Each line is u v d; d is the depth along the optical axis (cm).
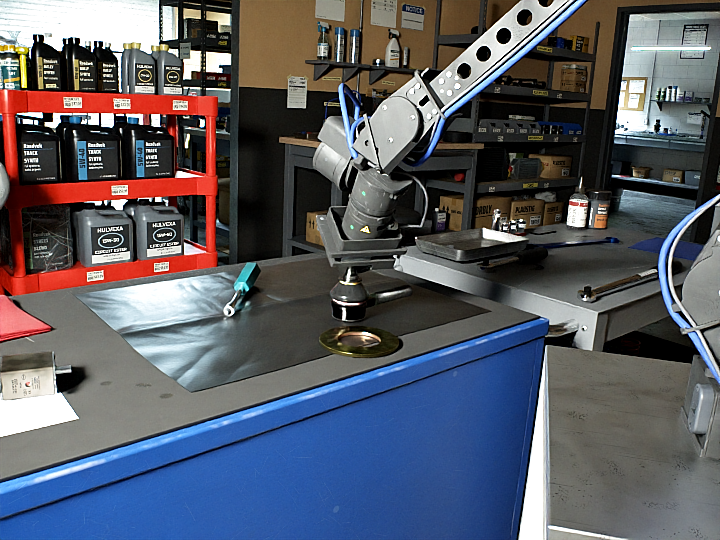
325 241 81.1
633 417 66.0
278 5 422.9
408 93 70.8
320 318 88.9
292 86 443.8
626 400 69.9
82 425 57.4
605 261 141.8
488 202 543.0
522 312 96.6
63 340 76.4
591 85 603.3
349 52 460.2
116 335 79.0
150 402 62.6
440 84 70.2
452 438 85.9
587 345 107.8
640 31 1066.0
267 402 64.6
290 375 70.6
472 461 90.4
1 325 77.8
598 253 149.5
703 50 994.6
